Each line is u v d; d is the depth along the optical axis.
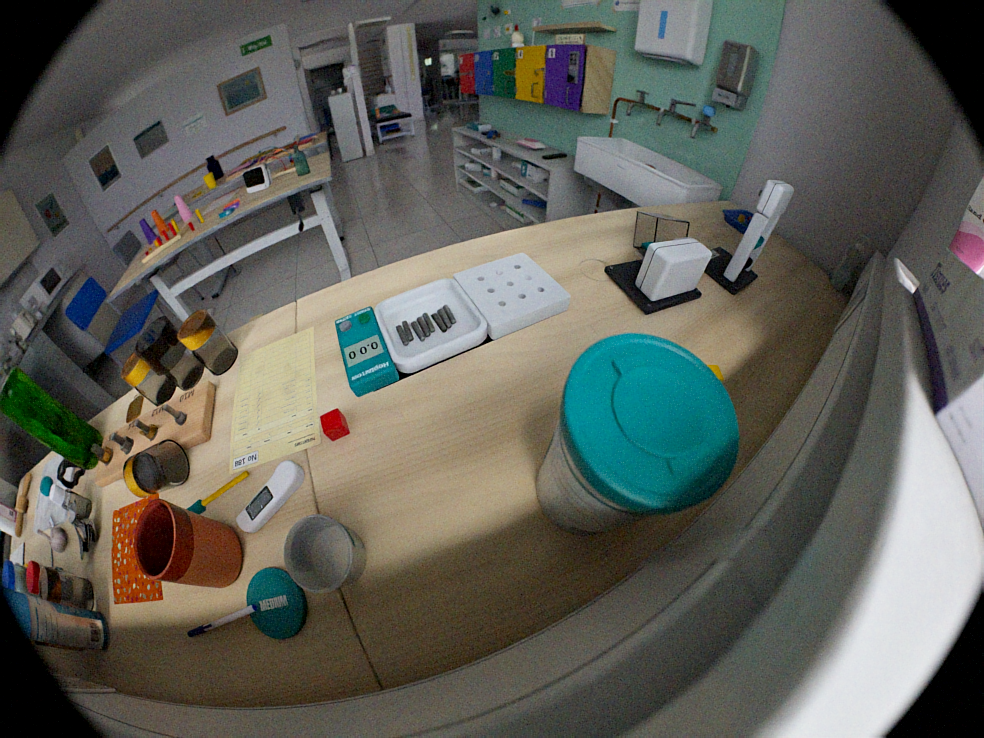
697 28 0.461
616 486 0.126
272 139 2.241
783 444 0.156
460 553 0.252
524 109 1.616
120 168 1.244
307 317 0.446
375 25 3.217
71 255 1.038
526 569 0.242
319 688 0.157
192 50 1.191
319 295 0.478
